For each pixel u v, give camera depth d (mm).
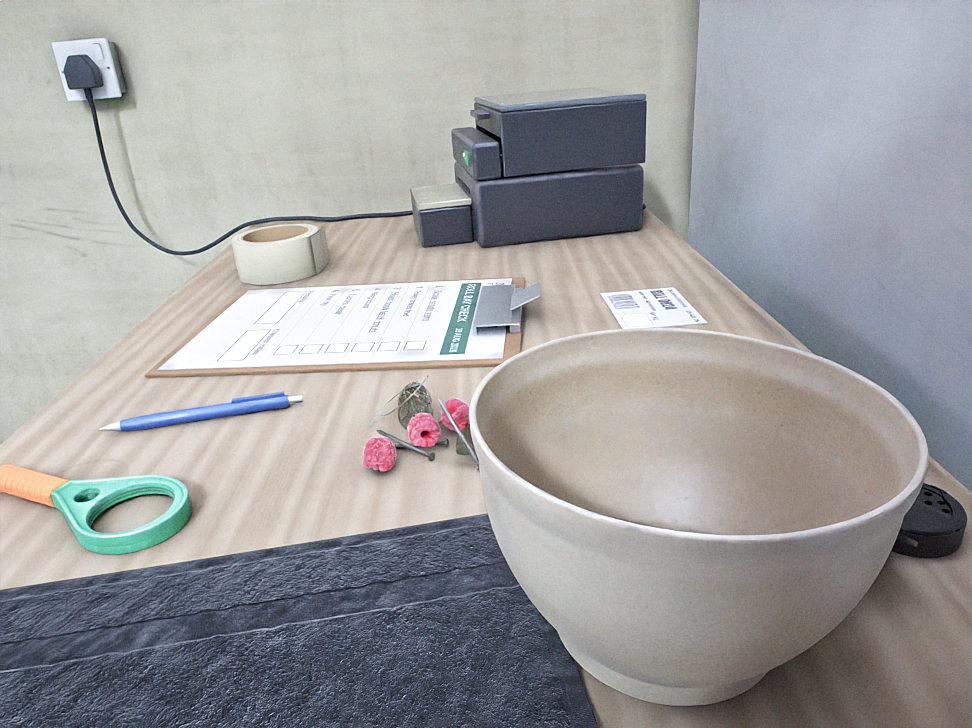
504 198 865
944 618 296
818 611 210
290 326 669
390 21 1082
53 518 412
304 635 310
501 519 243
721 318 623
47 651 310
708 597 201
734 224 988
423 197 924
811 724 256
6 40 1074
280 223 1116
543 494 212
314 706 275
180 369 595
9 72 1094
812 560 195
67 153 1150
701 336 329
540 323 642
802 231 783
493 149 838
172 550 377
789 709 263
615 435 346
